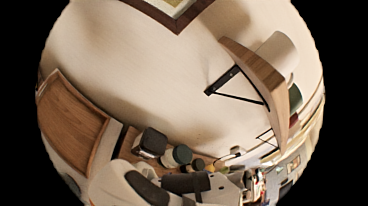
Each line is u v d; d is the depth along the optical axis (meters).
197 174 0.103
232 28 0.188
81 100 0.284
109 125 0.347
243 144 0.521
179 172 0.396
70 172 0.106
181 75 0.274
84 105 0.295
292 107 0.148
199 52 0.234
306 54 0.144
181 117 0.374
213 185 0.091
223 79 0.269
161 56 0.244
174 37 0.215
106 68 0.265
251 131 0.432
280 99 0.067
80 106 0.278
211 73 0.265
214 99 0.317
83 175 0.134
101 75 0.280
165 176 0.104
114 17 0.174
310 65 0.159
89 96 0.343
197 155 0.534
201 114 0.360
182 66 0.259
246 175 0.319
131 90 0.312
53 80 0.184
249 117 0.366
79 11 0.121
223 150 0.559
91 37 0.197
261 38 0.186
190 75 0.273
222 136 0.450
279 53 0.103
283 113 0.079
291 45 0.082
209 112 0.353
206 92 0.298
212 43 0.217
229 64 0.245
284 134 0.115
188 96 0.315
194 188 0.077
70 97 0.252
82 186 0.108
